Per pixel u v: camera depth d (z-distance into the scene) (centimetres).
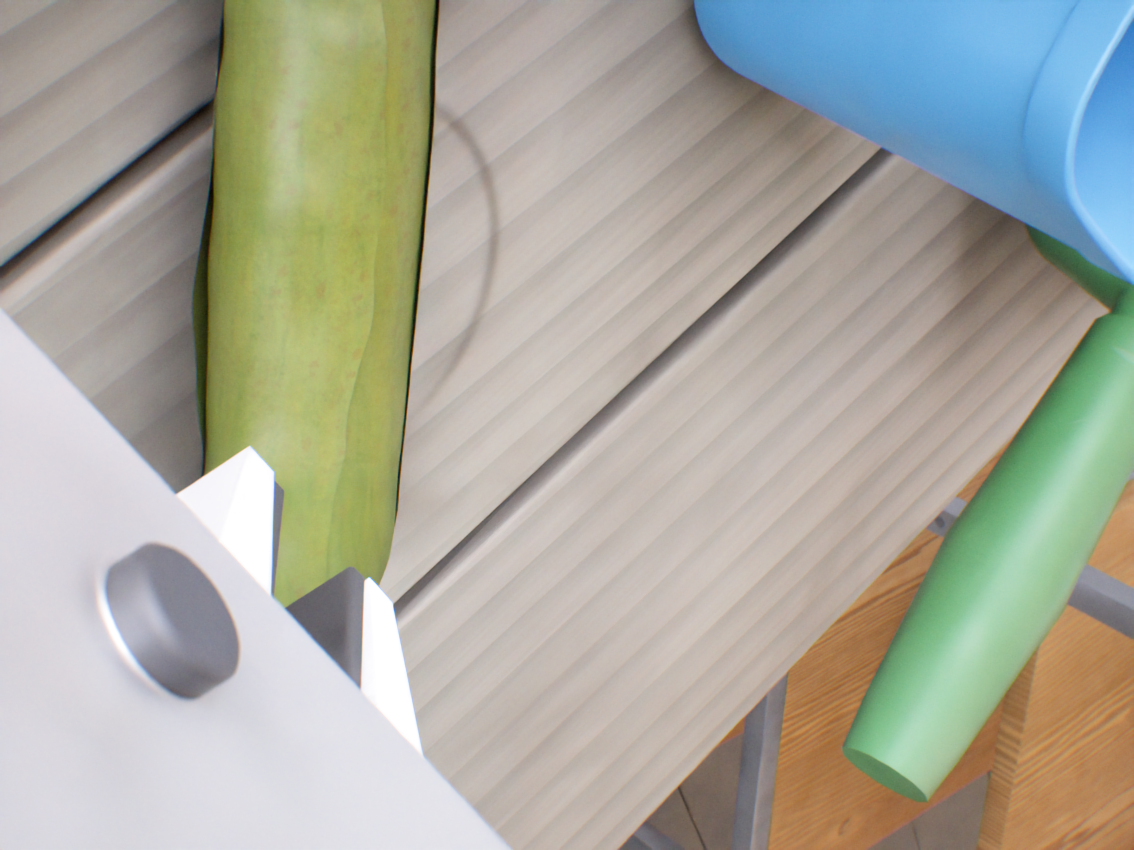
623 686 48.5
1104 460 43.7
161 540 8.4
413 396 40.1
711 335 45.6
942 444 54.0
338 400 33.4
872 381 50.6
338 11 31.4
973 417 54.5
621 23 40.0
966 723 42.4
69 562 7.6
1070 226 35.3
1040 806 160.8
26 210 32.6
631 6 40.0
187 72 33.6
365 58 31.7
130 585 7.7
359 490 34.2
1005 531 43.1
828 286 47.8
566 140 40.2
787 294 46.9
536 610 45.2
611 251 42.3
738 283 46.3
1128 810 172.8
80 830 6.7
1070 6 33.9
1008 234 52.2
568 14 38.9
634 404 44.8
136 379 35.4
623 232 42.4
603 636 47.2
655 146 42.0
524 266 40.8
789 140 44.8
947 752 42.3
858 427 51.0
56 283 33.5
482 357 41.0
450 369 40.5
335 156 32.1
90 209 33.9
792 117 44.6
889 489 53.1
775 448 48.9
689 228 43.7
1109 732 164.1
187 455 36.8
